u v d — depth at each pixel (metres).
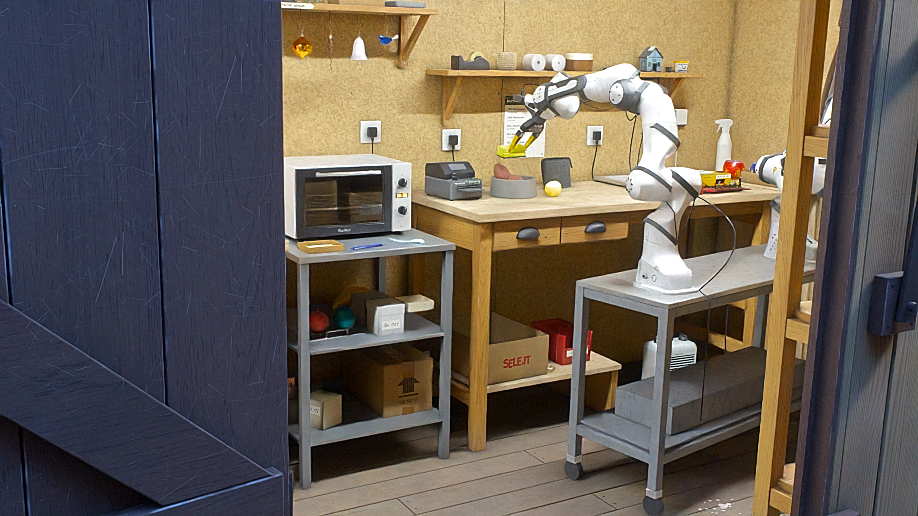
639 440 3.232
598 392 4.082
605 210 3.705
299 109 3.644
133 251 0.833
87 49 0.779
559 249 4.385
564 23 4.163
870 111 1.405
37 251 0.781
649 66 4.287
